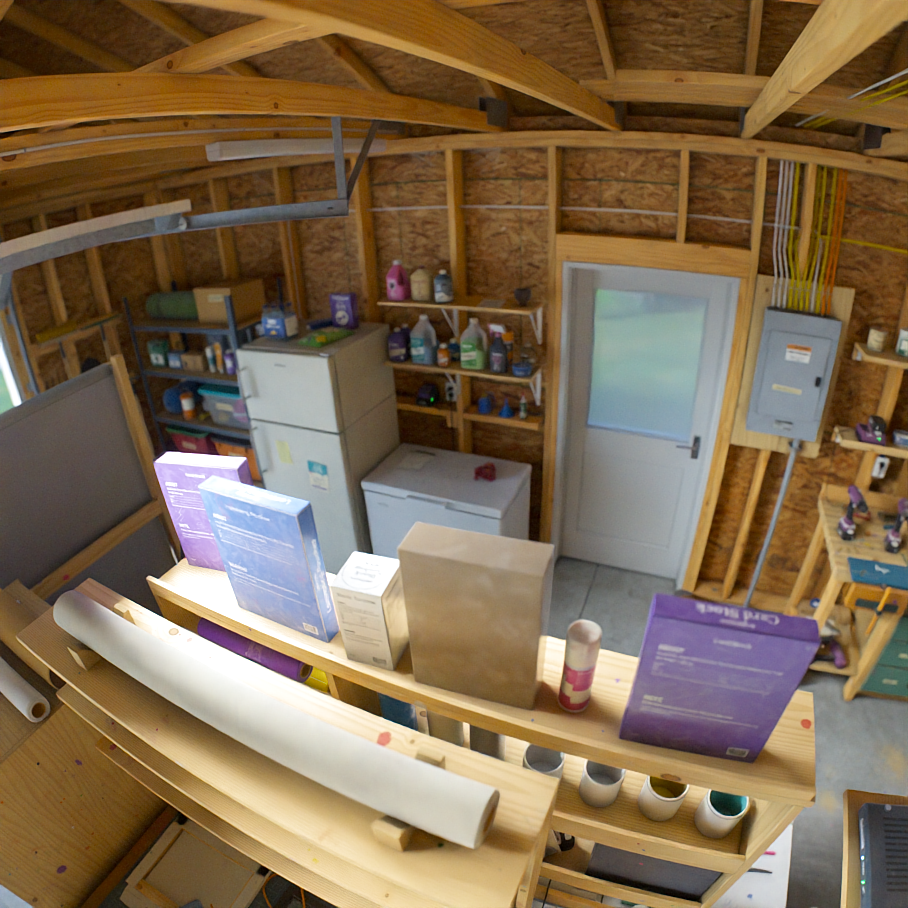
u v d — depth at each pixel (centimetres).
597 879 101.0
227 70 232.6
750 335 251.4
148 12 178.6
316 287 364.1
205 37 210.9
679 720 72.8
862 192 207.6
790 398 245.2
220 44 83.7
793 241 234.1
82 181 230.1
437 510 307.1
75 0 168.6
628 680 89.5
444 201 300.5
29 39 191.3
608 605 338.3
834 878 168.1
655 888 98.6
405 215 314.0
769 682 63.7
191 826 134.8
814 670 272.7
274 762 74.8
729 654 64.0
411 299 307.6
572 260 274.4
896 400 242.9
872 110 123.6
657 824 91.0
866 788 202.2
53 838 105.0
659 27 177.3
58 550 176.7
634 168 251.1
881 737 224.7
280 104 122.3
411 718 110.0
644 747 77.5
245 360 307.0
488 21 194.9
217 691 76.2
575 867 108.1
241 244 372.7
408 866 60.8
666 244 250.7
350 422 311.5
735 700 67.2
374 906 84.7
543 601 74.3
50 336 305.0
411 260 326.8
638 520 346.9
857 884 57.3
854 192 209.4
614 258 264.9
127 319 382.3
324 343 298.2
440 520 309.7
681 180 233.0
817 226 225.4
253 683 88.4
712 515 306.8
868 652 236.9
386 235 325.2
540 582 71.7
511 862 60.8
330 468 318.0
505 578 73.4
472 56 84.0
